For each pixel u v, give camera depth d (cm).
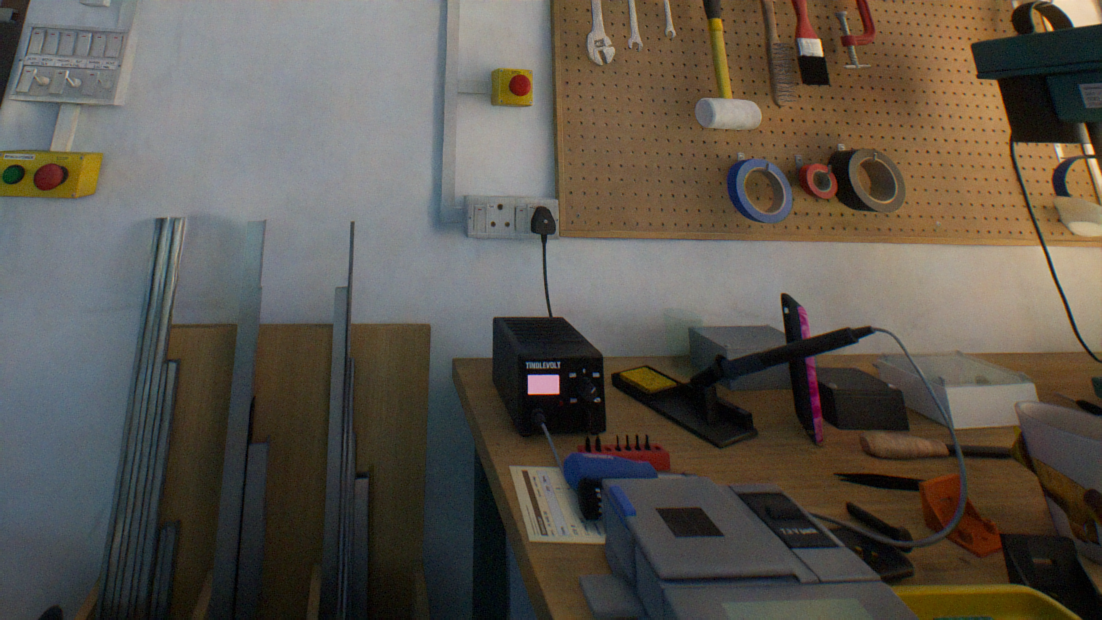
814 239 93.3
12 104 83.4
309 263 82.8
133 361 76.1
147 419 70.4
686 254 91.3
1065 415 51.1
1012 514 50.3
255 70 90.1
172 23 90.4
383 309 82.4
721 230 91.8
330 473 70.7
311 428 74.3
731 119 90.5
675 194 92.5
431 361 81.3
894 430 64.8
